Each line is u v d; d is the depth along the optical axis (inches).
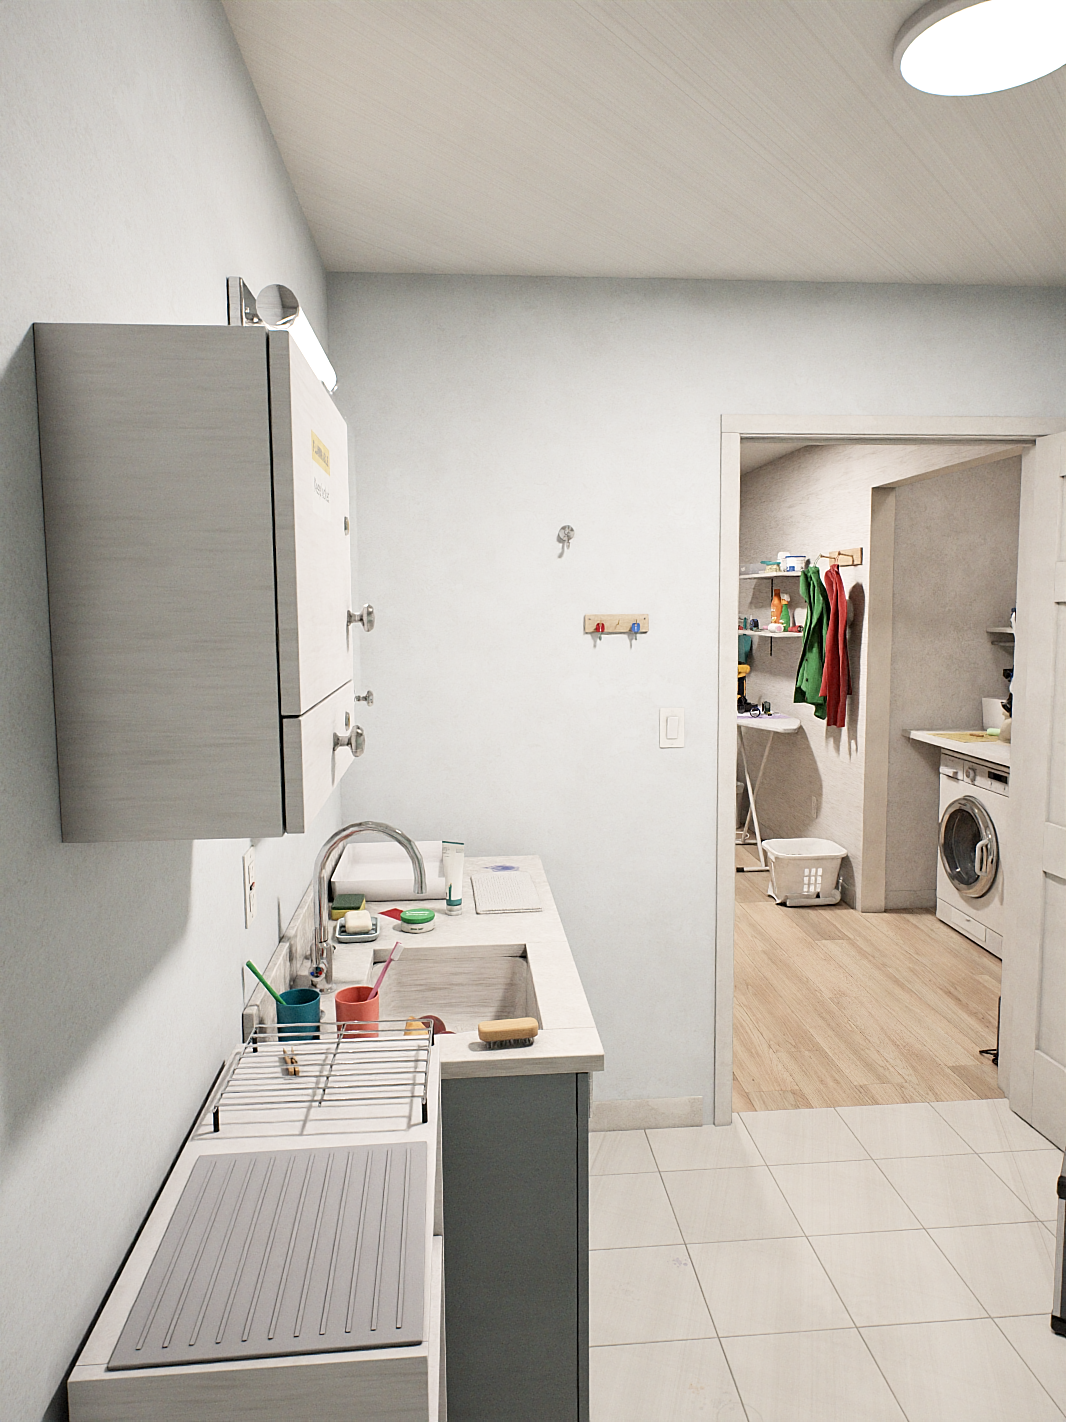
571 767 108.61
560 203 84.62
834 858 193.76
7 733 28.00
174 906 44.05
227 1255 35.48
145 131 41.61
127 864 37.92
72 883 32.51
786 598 222.76
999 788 163.58
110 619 31.13
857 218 88.43
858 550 188.23
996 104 68.29
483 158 75.96
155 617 31.24
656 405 105.60
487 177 79.35
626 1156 107.67
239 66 60.61
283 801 32.54
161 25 44.19
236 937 56.10
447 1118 58.90
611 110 68.71
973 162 77.30
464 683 106.70
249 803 32.06
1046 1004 110.51
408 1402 30.98
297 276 82.21
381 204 84.54
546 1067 58.96
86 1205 33.28
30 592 29.66
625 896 110.57
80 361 30.31
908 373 107.62
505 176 79.19
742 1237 93.80
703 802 110.29
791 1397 74.88
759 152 75.30
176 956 44.24
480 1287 60.12
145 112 41.66
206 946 49.47
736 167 77.87
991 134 72.68
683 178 79.82
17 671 28.69
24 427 29.42
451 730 107.07
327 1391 30.71
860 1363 78.16
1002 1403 74.17
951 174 79.45
